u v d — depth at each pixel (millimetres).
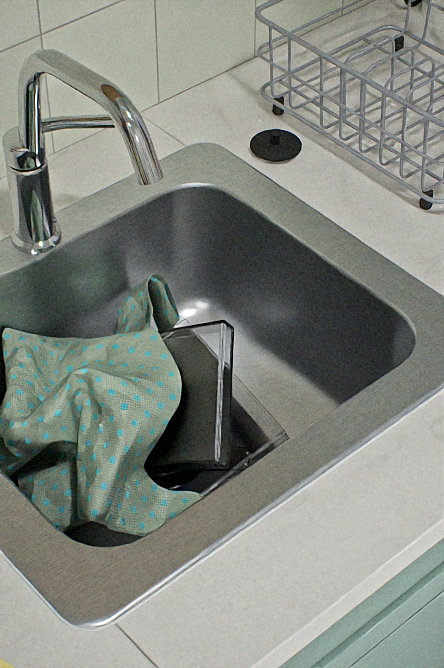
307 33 1615
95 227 1339
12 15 1290
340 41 1601
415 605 1193
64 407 1209
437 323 1233
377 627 1157
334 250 1310
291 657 1081
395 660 1239
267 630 990
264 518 1067
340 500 1081
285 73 1419
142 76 1461
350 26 1627
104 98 1064
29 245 1303
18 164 1236
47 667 967
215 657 973
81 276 1357
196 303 1477
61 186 1390
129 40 1417
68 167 1414
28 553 1039
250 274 1416
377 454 1117
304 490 1089
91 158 1426
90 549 1042
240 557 1039
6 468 1251
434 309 1247
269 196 1374
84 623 991
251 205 1365
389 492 1087
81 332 1401
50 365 1315
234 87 1528
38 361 1299
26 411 1236
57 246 1316
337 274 1296
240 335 1451
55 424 1209
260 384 1408
